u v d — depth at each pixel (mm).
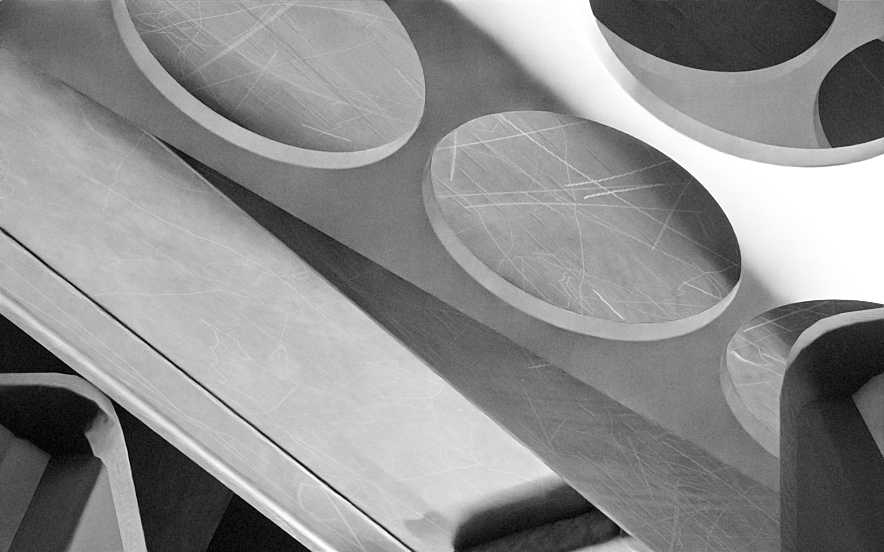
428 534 554
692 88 287
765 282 238
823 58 274
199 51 391
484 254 407
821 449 99
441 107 235
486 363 436
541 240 398
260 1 373
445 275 260
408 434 519
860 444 99
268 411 535
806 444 102
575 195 383
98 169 478
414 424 514
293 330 501
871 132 343
